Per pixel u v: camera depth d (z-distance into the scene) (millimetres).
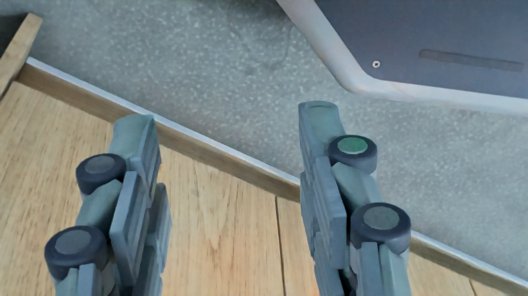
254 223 707
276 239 708
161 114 873
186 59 821
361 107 884
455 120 907
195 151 863
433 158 950
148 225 195
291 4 509
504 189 998
